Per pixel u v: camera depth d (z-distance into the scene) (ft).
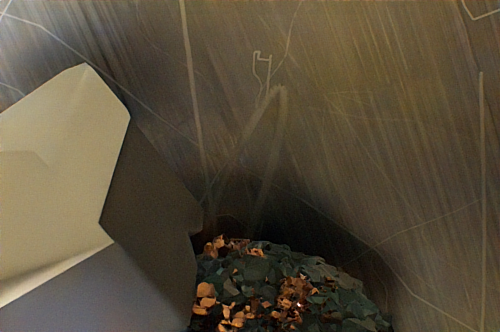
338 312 0.251
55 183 0.164
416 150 0.284
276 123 0.278
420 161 0.286
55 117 0.188
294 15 0.265
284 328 0.246
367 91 0.275
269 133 0.279
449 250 0.299
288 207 0.290
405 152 0.284
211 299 0.246
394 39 0.269
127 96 0.273
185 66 0.270
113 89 0.271
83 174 0.176
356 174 0.286
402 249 0.298
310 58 0.270
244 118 0.277
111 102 0.206
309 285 0.248
